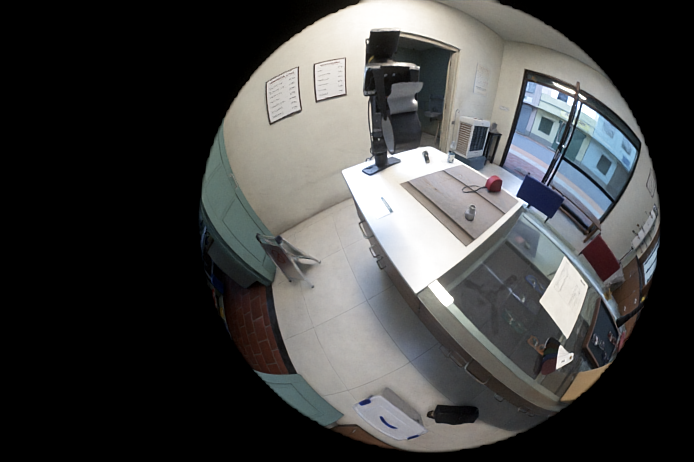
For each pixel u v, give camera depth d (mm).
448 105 1809
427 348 797
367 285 1094
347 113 1084
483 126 2139
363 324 866
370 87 172
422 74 2959
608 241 1269
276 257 723
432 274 315
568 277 303
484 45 1025
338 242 1340
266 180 835
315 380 392
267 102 373
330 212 1613
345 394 397
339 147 1289
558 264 1312
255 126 422
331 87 762
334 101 899
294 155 964
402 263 327
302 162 1079
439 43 887
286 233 1300
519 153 4153
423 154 709
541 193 904
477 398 472
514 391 120
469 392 524
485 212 463
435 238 383
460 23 593
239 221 500
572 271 316
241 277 530
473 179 602
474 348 211
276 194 1012
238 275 490
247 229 609
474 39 897
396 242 365
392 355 733
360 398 409
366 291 1057
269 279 803
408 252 348
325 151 1203
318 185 1382
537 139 8281
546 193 873
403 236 379
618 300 514
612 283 655
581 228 1662
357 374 566
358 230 1471
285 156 889
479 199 508
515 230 1049
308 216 1496
